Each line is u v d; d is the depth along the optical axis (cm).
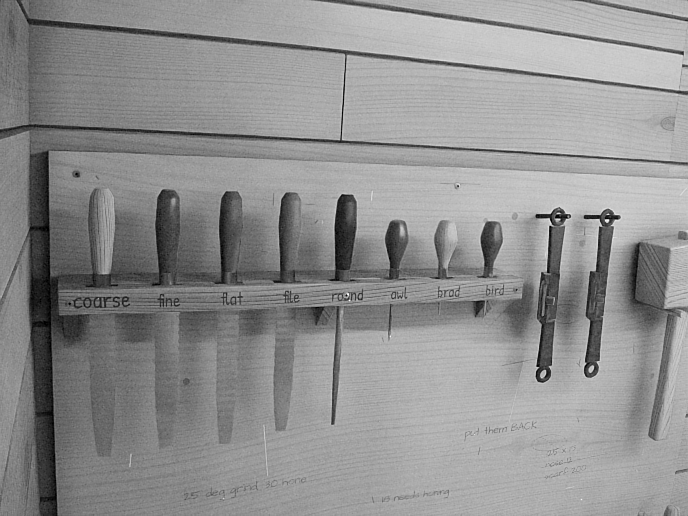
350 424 94.8
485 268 90.8
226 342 79.5
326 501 95.8
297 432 92.0
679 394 118.3
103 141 77.9
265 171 83.5
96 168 76.3
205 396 86.3
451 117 93.6
